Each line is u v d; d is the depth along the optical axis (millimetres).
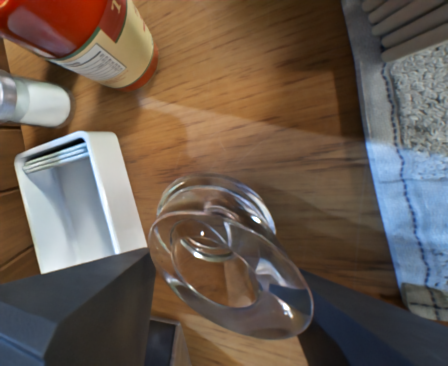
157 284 163
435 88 87
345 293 56
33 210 167
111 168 142
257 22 118
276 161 119
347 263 108
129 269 73
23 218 295
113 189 136
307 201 114
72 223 197
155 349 139
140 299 81
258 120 121
